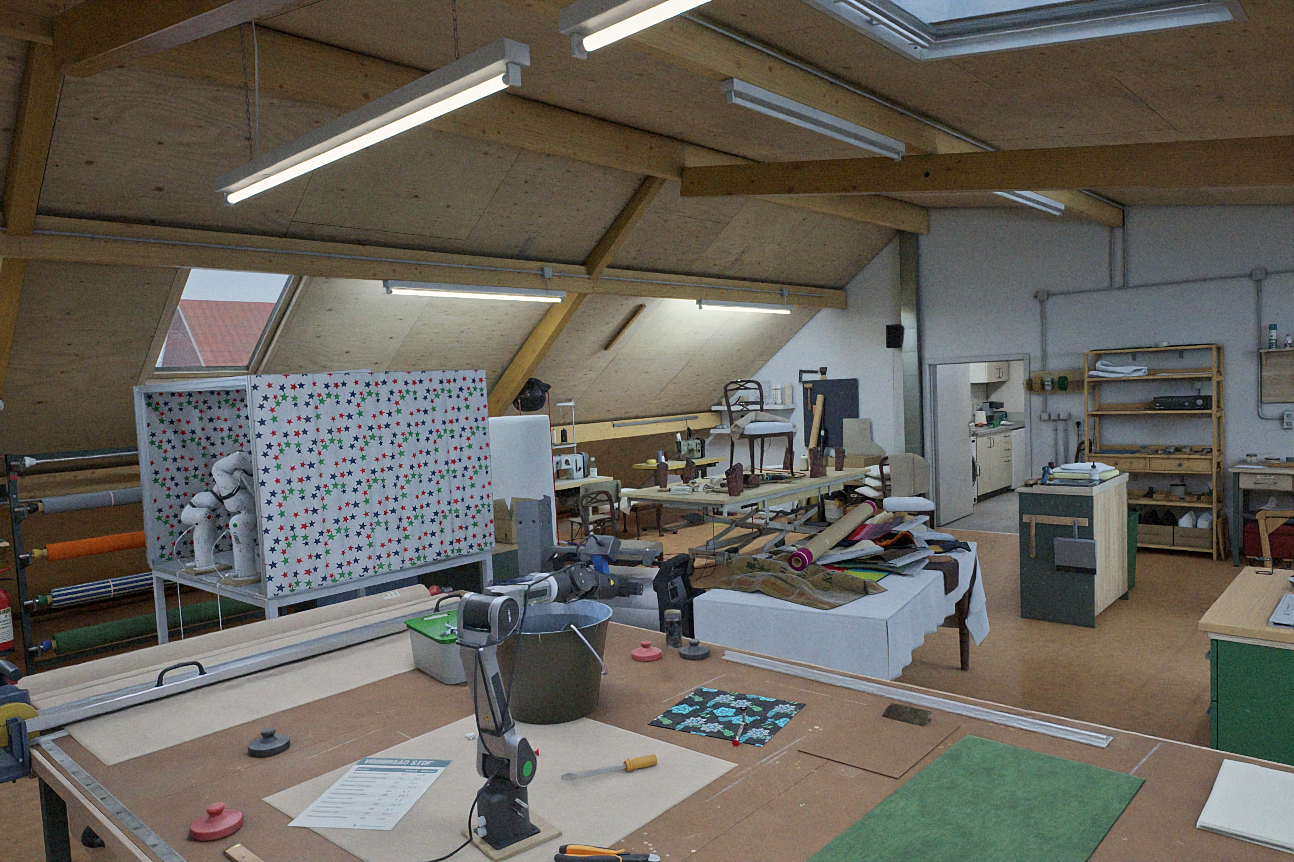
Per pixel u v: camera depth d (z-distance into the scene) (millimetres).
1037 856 1407
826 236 8477
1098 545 5589
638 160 5732
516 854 1493
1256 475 6829
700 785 1715
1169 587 6433
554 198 5952
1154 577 6749
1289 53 3255
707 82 4344
